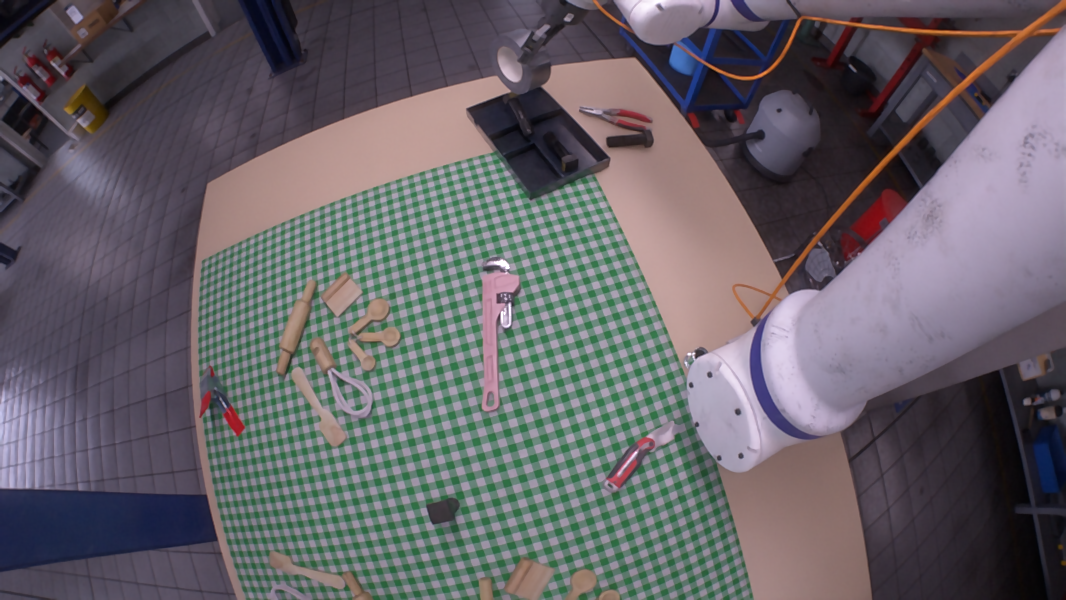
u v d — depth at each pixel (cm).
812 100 206.8
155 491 112.8
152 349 138.8
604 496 60.1
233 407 63.4
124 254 160.1
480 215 78.5
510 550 56.7
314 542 55.2
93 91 207.8
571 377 67.3
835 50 214.9
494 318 68.6
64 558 22.7
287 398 64.8
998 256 9.6
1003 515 96.7
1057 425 93.7
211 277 73.8
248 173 85.0
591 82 94.4
